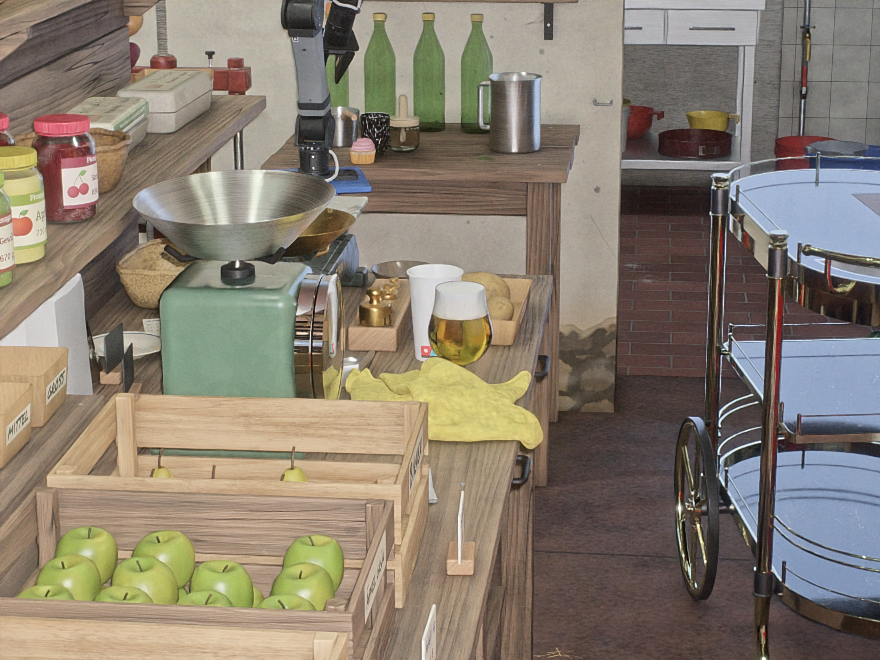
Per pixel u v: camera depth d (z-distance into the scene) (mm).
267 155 5260
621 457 5009
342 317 2786
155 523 2146
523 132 4732
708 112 8010
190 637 1805
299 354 2630
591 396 5356
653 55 8053
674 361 5800
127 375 2892
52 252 2443
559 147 4824
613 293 5280
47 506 2133
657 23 7366
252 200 2815
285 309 2621
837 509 3992
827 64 7977
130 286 3390
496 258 5270
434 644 2022
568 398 5358
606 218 5217
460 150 4793
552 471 4913
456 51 5125
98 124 2923
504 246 5258
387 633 2087
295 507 2122
